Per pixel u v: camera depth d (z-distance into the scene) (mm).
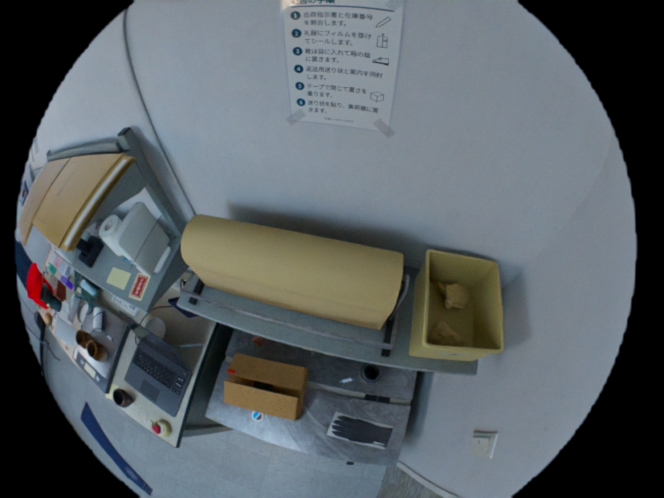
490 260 530
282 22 260
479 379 621
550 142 282
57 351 1514
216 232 493
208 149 494
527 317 483
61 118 427
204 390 1064
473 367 514
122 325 914
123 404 699
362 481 1240
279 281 476
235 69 334
